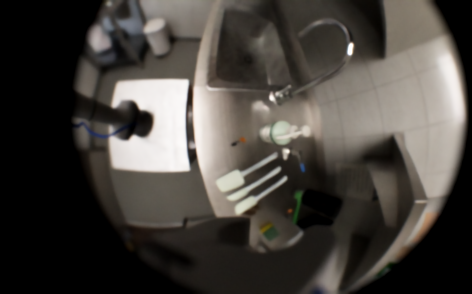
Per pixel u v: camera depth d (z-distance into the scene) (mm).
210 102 306
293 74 564
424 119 103
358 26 274
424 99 101
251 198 291
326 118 501
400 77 180
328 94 483
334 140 460
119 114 86
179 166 250
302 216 392
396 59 178
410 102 155
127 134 111
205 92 302
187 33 887
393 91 214
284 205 357
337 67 219
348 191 350
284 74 573
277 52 611
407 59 137
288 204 369
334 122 461
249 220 75
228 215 236
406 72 154
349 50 182
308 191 414
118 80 385
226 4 421
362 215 239
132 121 131
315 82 286
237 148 323
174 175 686
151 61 697
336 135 451
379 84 262
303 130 231
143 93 211
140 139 183
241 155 324
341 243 248
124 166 109
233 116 340
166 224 382
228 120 328
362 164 319
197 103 282
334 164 449
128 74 487
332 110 469
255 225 267
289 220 347
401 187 66
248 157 335
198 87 291
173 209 529
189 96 392
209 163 263
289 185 396
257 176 334
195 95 282
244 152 332
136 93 191
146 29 378
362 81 326
